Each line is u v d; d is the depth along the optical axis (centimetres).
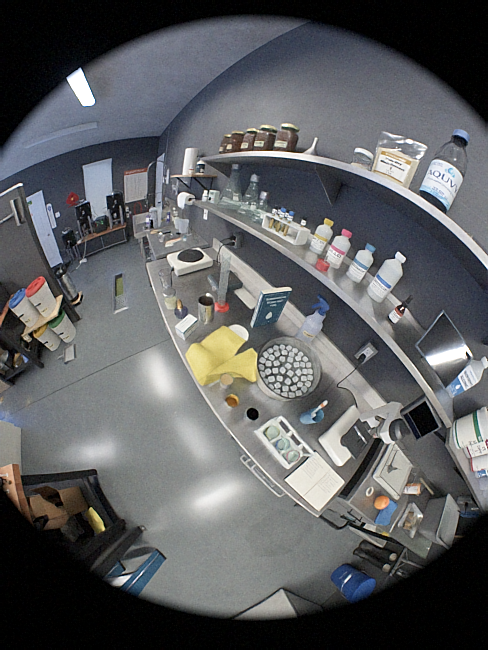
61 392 73.0
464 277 17.8
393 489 24.0
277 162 43.7
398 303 41.9
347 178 29.9
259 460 41.4
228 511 60.9
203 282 97.5
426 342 27.0
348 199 42.0
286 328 86.1
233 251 113.2
